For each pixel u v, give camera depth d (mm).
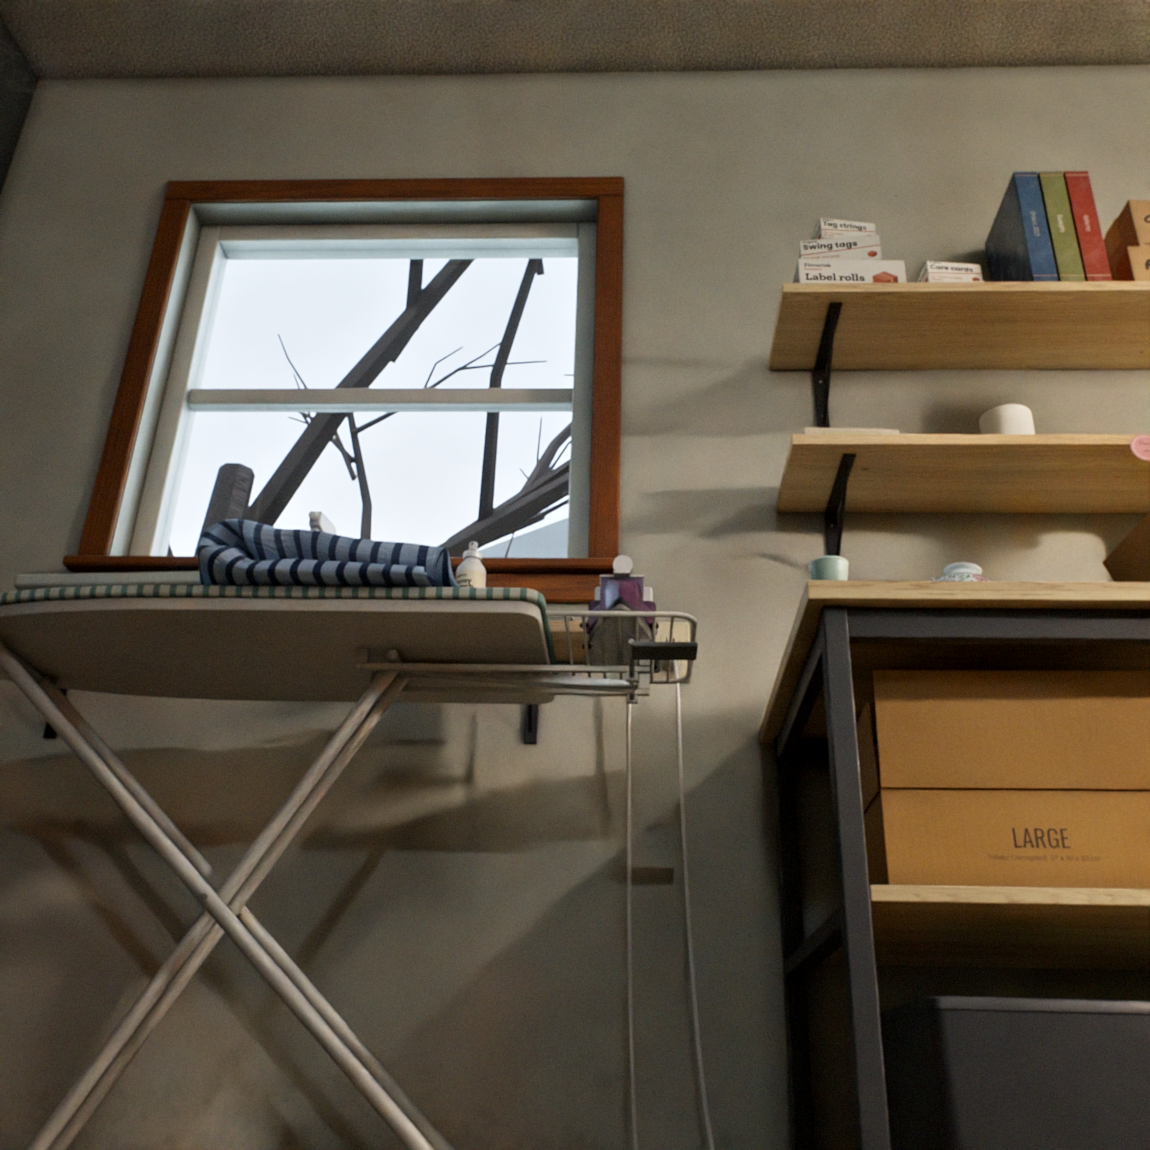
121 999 1768
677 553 2071
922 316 2076
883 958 1664
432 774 1907
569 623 1866
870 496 2036
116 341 2329
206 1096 1703
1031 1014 1218
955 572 1449
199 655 1621
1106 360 2182
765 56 2568
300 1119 1685
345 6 2476
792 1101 1632
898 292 2017
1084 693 1409
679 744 1822
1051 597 1358
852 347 2164
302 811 1551
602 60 2588
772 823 1851
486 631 1511
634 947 1774
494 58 2590
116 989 1775
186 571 2080
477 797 1887
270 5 2478
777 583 2037
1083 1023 1215
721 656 1980
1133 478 1959
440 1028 1733
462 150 2526
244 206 2490
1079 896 1226
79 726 1660
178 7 2488
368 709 1563
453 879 1830
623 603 1514
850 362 2207
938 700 1416
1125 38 2503
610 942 1779
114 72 2649
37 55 2611
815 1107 1667
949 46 2533
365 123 2573
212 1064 1722
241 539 1505
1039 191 2138
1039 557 2041
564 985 1753
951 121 2511
